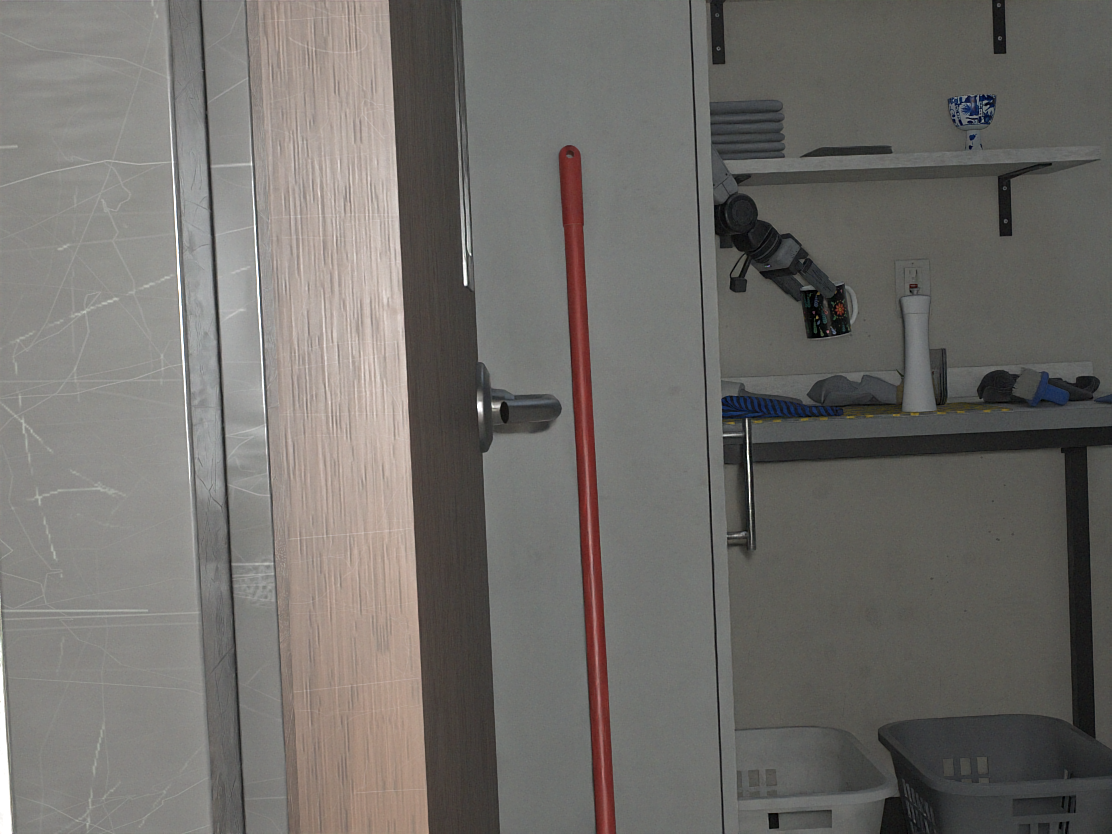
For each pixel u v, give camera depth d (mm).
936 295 3642
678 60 2246
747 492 2321
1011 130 3635
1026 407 3136
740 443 3007
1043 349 3659
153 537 467
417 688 623
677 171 2253
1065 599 3685
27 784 468
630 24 2241
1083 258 3655
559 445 2260
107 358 464
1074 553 3624
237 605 530
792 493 3645
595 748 2150
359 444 618
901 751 3355
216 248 525
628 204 2251
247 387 527
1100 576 3687
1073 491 3618
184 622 469
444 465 878
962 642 3678
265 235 546
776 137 3361
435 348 839
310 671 622
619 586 2272
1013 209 3643
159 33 461
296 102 612
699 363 2265
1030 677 3689
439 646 754
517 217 2244
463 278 1335
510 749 2274
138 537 467
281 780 533
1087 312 3661
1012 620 3681
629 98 2245
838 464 3647
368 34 612
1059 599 3685
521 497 2261
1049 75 3634
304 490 619
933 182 3631
